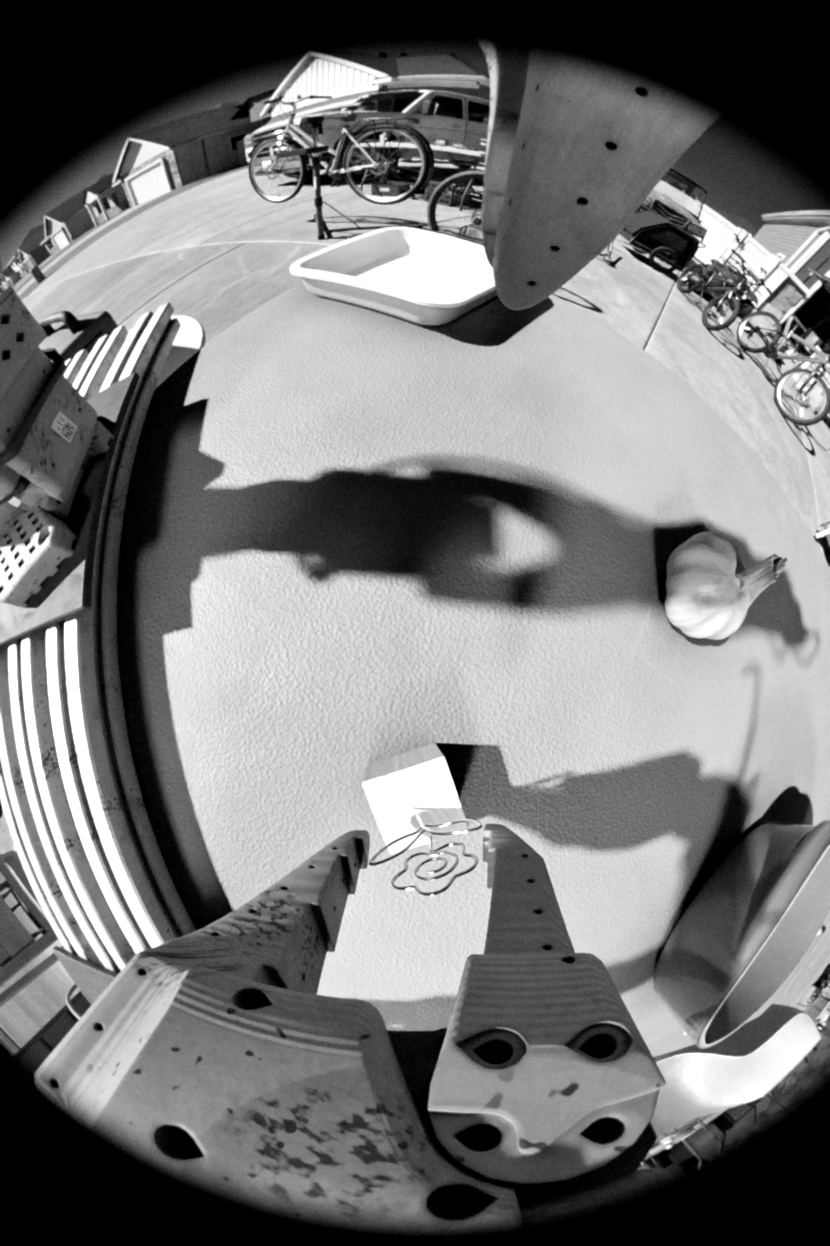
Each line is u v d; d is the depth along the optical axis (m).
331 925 0.053
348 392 0.154
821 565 0.201
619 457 0.168
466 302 0.143
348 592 0.140
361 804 0.129
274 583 0.137
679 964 0.104
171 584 0.131
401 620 0.141
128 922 0.077
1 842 0.504
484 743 0.138
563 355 0.178
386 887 0.125
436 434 0.155
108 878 0.080
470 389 0.162
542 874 0.058
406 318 0.162
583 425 0.168
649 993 0.125
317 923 0.050
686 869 0.141
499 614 0.146
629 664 0.151
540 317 0.184
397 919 0.123
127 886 0.081
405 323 0.167
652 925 0.134
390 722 0.135
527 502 0.155
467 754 0.137
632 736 0.146
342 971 0.114
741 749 0.155
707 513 0.174
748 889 0.102
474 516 0.151
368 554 0.143
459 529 0.149
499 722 0.140
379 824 0.106
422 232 0.158
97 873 0.079
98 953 0.066
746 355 1.652
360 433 0.151
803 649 0.177
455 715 0.138
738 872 0.118
